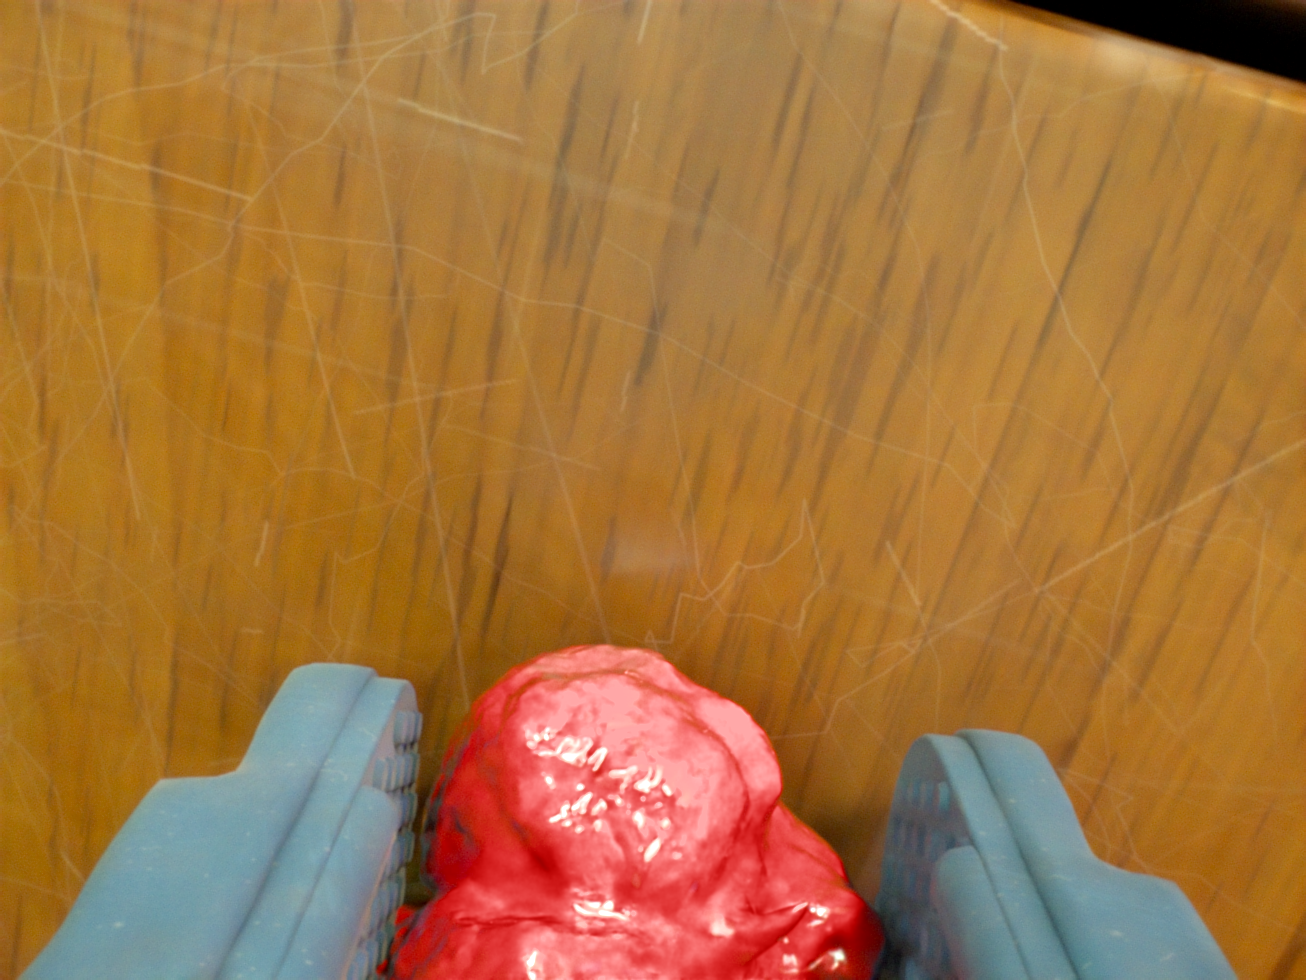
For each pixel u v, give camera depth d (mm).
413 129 124
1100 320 118
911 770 122
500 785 113
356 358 132
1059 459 122
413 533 137
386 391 132
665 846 107
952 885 96
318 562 140
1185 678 127
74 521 143
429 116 123
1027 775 110
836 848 139
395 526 137
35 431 141
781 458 127
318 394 134
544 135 122
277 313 132
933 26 113
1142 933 89
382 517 137
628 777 108
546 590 136
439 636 140
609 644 136
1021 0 192
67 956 77
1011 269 118
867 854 139
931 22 113
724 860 110
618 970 104
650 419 128
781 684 134
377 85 123
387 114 124
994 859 98
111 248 133
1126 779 131
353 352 132
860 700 133
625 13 117
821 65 115
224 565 142
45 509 144
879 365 123
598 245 124
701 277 123
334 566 139
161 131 128
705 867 108
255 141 127
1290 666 124
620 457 130
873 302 121
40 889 160
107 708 150
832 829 138
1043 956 87
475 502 134
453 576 137
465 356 130
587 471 131
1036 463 123
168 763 151
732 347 125
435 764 145
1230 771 129
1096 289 117
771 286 122
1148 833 132
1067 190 115
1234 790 129
